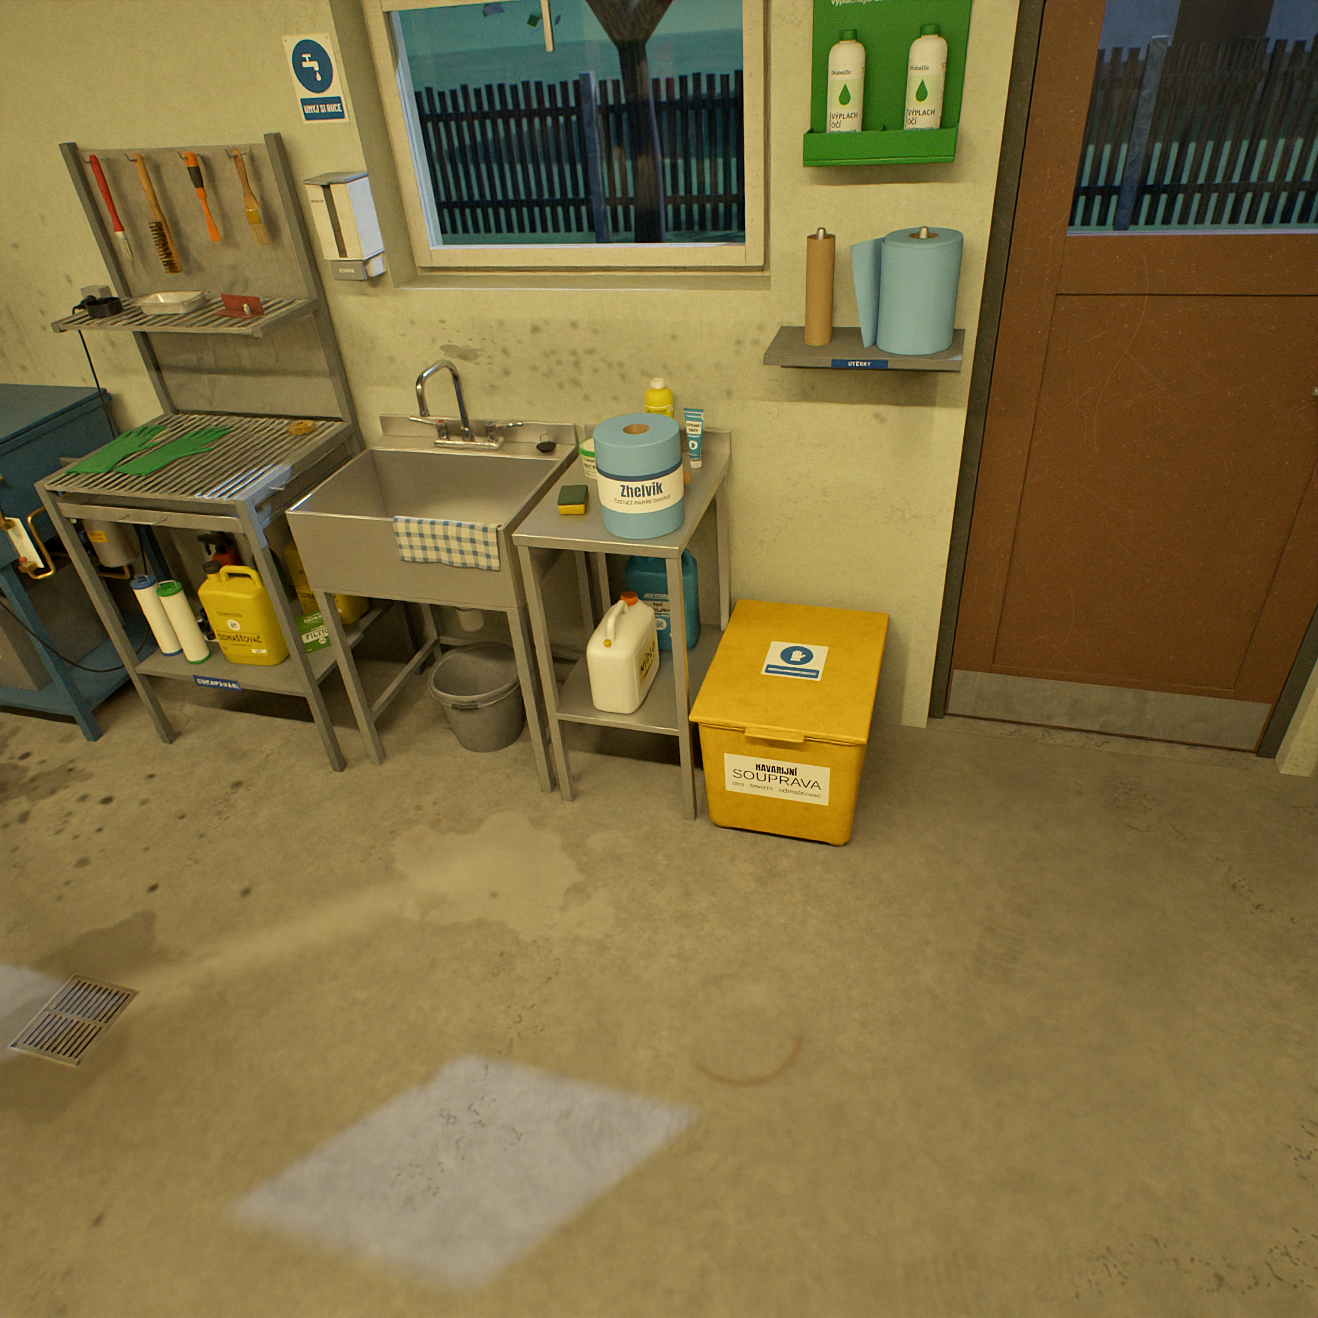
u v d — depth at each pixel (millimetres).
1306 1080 1861
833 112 1870
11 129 2503
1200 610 2418
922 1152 1800
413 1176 1831
